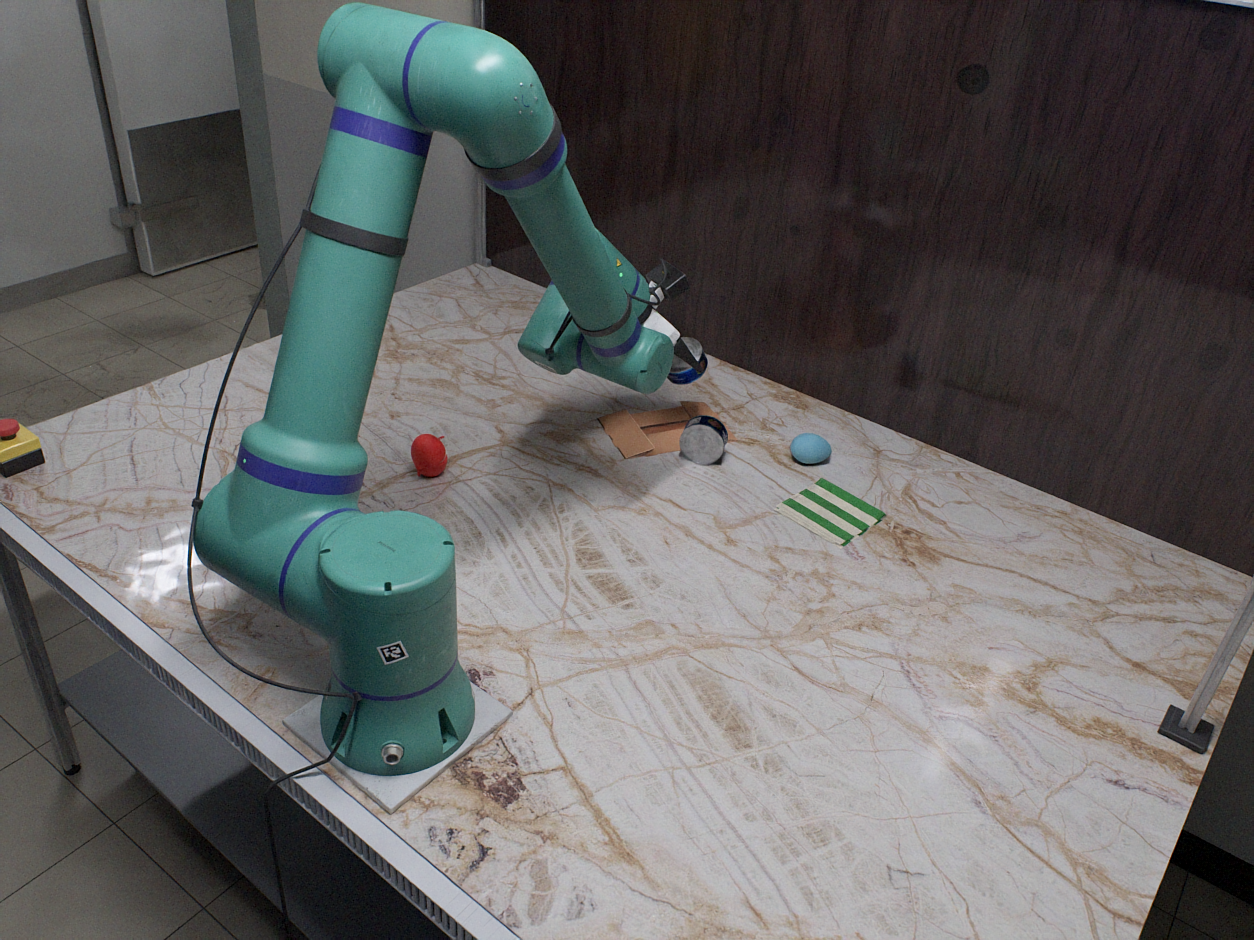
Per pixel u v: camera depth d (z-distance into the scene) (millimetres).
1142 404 1779
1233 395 1683
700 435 1926
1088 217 1714
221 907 2009
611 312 1494
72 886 2025
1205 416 1722
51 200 3987
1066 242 1752
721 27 1997
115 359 3759
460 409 2062
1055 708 1483
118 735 2055
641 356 1585
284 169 3143
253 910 2008
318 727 1348
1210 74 1530
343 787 1283
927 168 1852
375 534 1239
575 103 2293
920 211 1891
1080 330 1795
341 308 1229
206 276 4405
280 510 1259
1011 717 1462
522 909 1162
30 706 2391
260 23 2939
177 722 2092
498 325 2388
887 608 1641
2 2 3602
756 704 1448
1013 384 1910
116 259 4286
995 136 1756
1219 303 1642
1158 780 1385
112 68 3884
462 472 1877
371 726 1268
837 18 1847
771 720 1425
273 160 3158
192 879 2054
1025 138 1727
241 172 4489
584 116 2292
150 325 3998
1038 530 1850
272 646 1478
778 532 1791
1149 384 1758
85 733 2337
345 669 1239
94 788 2216
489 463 1908
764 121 2018
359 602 1167
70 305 4092
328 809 1259
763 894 1199
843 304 2068
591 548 1717
